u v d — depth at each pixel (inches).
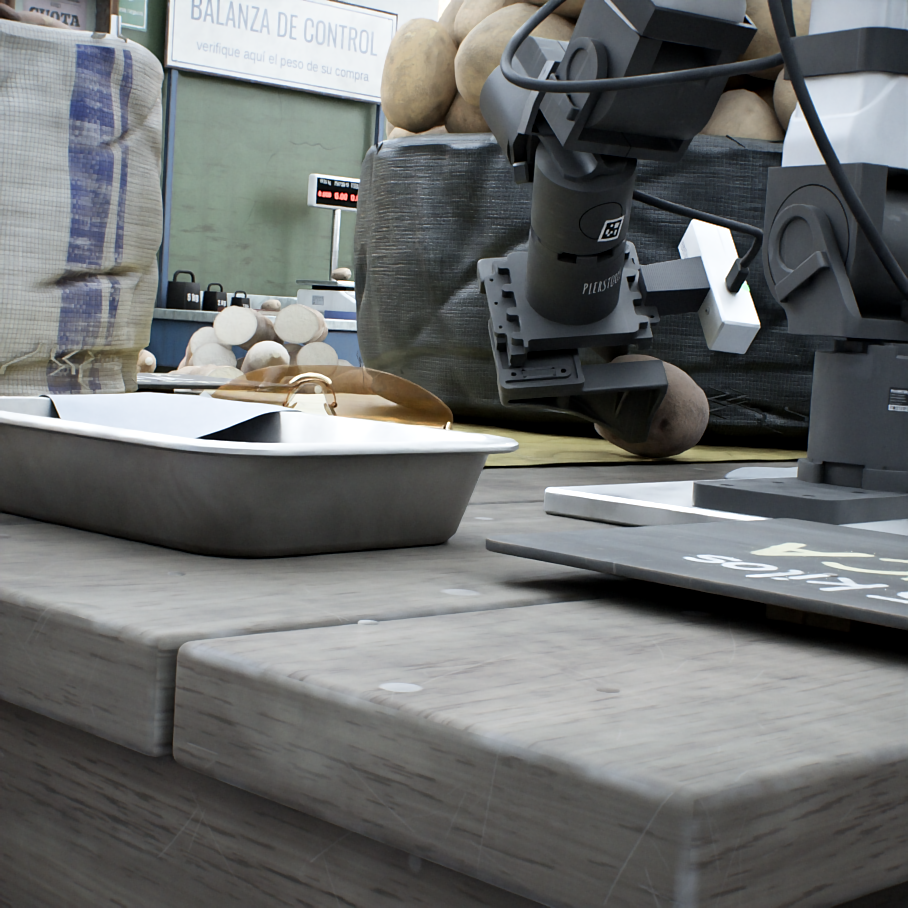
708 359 49.91
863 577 21.00
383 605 20.21
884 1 30.02
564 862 13.67
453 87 54.65
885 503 28.73
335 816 15.65
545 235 39.29
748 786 13.28
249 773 16.52
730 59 36.63
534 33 51.50
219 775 16.89
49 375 42.36
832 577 20.83
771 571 21.03
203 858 17.64
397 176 54.79
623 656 17.98
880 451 29.96
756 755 14.07
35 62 40.63
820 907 14.11
